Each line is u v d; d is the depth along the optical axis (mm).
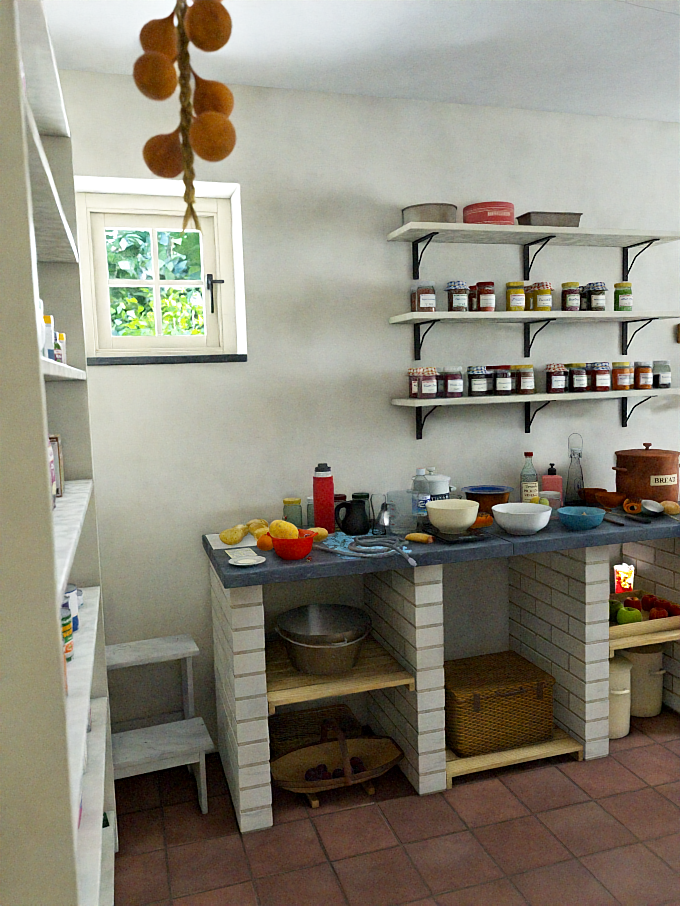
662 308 3227
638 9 2158
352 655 2480
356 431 2854
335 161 2738
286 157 2683
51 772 897
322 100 2704
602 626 2616
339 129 2732
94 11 2070
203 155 957
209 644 2753
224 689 2501
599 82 2698
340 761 2599
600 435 3188
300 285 2739
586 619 2593
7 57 817
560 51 2425
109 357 2542
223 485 2718
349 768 2386
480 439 3017
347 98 2731
